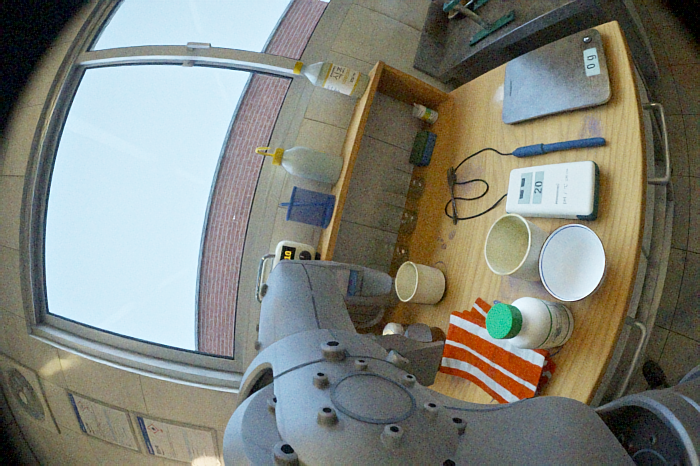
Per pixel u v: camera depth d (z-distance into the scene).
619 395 0.220
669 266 0.517
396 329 0.556
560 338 0.238
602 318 0.216
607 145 0.209
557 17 0.247
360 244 0.715
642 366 0.567
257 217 0.663
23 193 0.233
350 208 0.682
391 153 0.684
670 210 0.438
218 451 0.682
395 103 0.650
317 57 0.555
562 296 0.237
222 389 0.658
